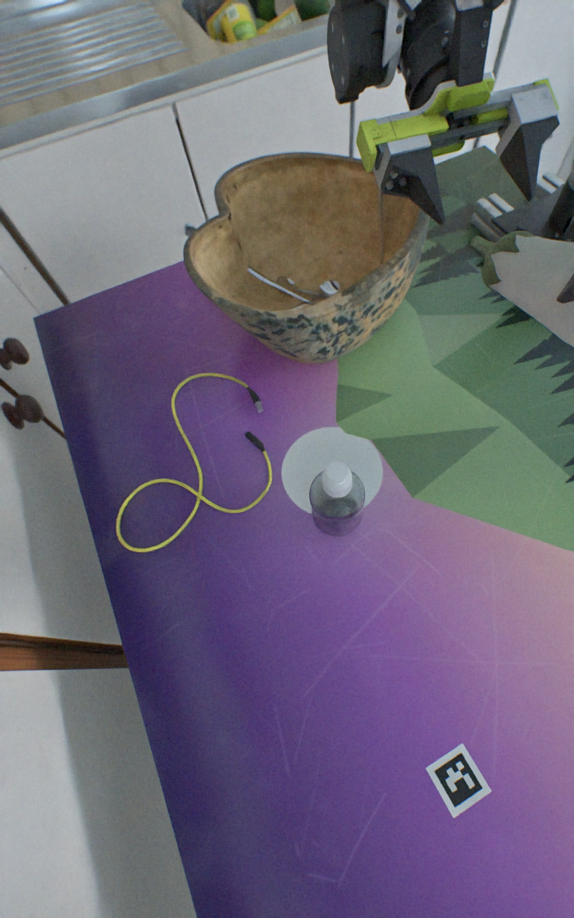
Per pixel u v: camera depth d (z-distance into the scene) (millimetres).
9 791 374
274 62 981
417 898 383
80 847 423
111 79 917
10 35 1055
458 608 487
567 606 480
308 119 1096
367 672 465
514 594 489
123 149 974
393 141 364
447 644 471
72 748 477
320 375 644
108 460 605
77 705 521
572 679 449
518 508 533
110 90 883
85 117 895
